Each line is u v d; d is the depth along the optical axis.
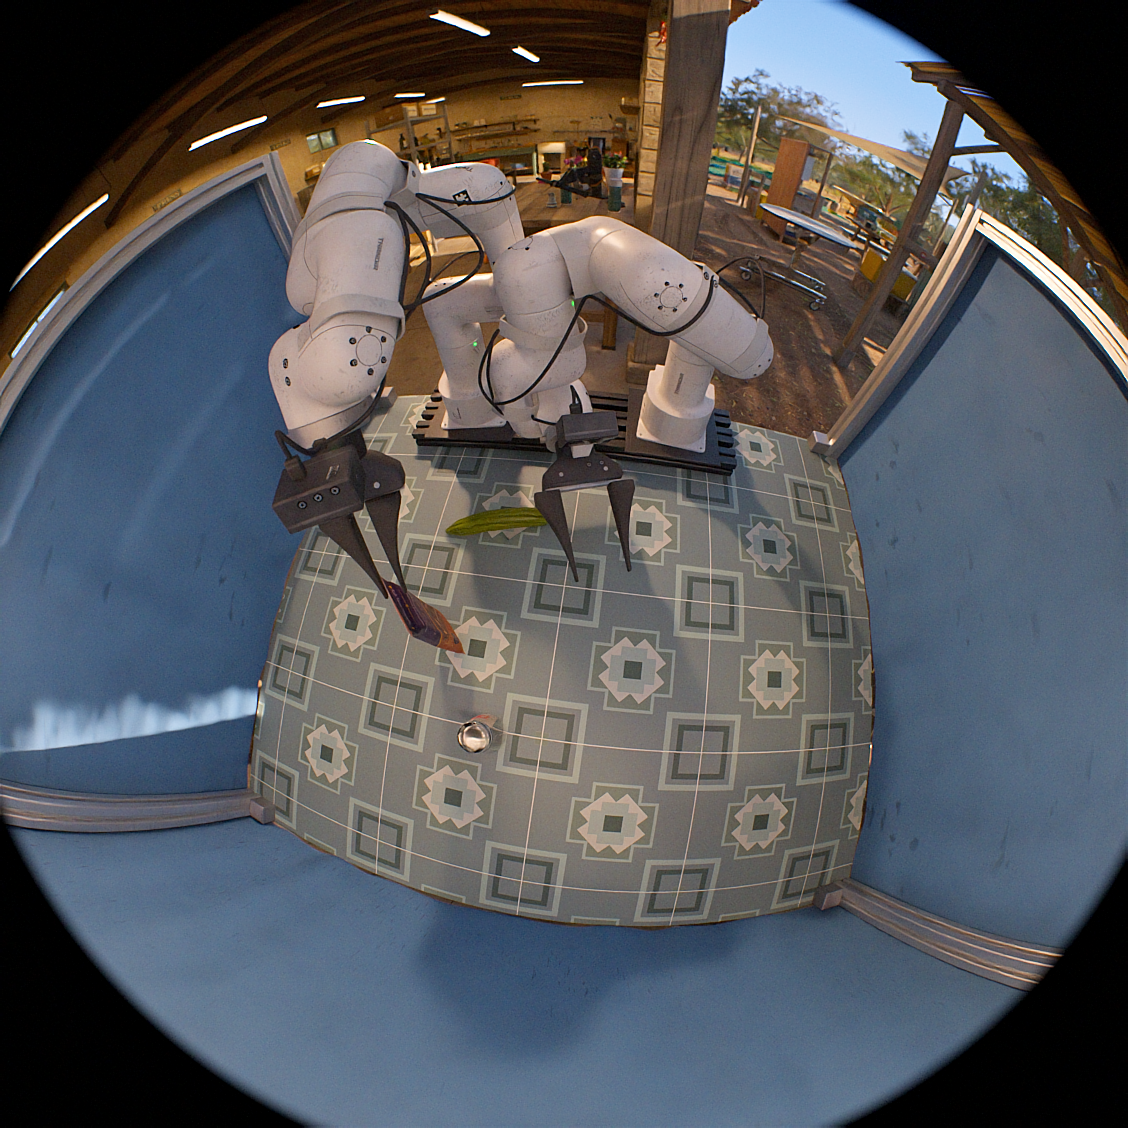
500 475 0.656
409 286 2.369
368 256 0.167
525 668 0.526
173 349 0.219
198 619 0.358
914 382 0.403
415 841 0.416
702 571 0.582
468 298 0.410
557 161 4.876
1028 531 0.199
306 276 0.168
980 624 0.278
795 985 0.159
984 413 0.257
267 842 0.326
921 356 0.368
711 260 2.570
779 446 0.691
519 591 0.571
